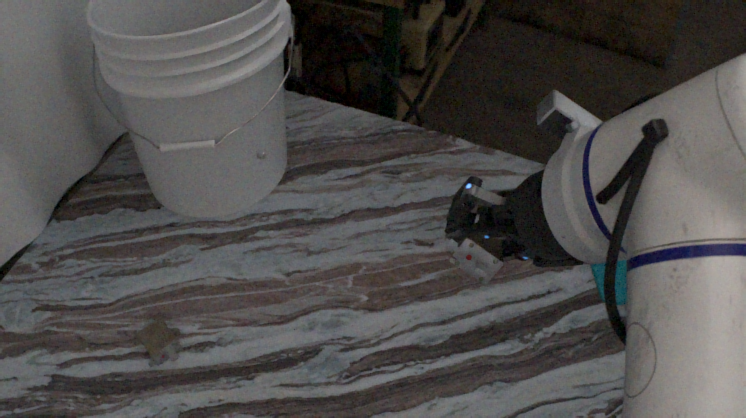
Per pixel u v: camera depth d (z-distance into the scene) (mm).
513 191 471
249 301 856
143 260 899
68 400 727
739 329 254
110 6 814
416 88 2294
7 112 787
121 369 768
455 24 2653
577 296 873
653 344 283
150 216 961
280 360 794
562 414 742
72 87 915
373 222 965
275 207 981
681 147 283
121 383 753
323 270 898
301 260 910
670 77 2876
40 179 912
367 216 973
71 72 902
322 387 769
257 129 873
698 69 2969
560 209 391
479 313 852
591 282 891
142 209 972
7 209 841
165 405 737
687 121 280
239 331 822
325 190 1010
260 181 955
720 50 3165
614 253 320
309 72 2353
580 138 393
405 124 1132
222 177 895
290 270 896
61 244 914
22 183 855
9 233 866
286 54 2290
